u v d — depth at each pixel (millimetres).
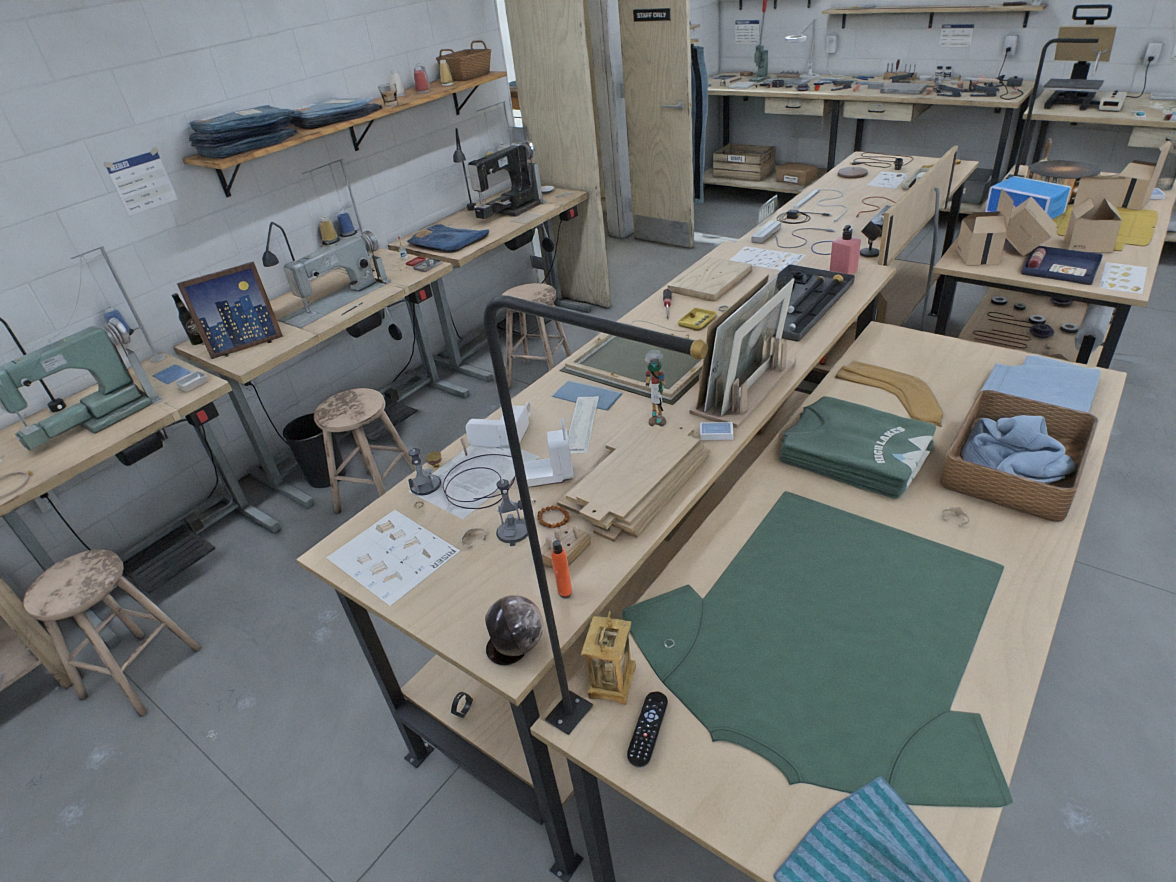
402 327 4170
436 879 1986
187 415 2777
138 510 3244
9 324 2654
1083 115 4256
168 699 2567
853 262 2682
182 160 2971
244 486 3558
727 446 1949
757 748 1336
